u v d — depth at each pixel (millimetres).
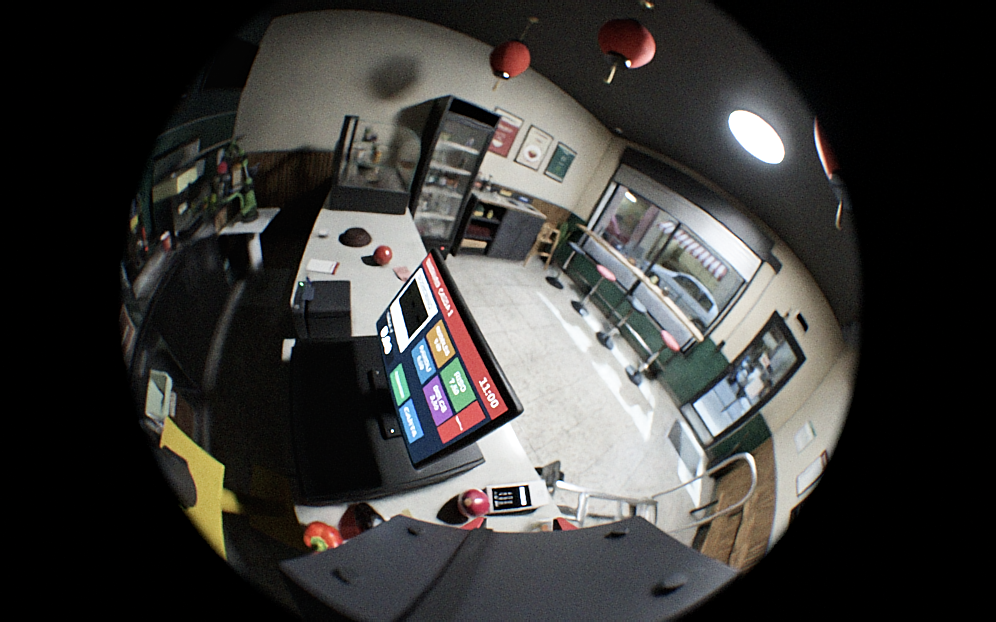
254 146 1163
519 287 3307
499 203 2857
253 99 741
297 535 420
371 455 356
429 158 1970
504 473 515
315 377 417
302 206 2054
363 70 1309
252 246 1169
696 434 2194
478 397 285
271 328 1289
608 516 1135
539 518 425
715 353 2047
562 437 1678
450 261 3116
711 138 1123
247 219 1003
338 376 451
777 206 867
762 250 1434
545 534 50
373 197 1263
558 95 2381
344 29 761
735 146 883
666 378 2774
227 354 896
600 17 533
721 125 821
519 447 594
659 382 2865
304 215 2135
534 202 3705
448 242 2818
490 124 1941
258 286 1398
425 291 424
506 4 691
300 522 200
